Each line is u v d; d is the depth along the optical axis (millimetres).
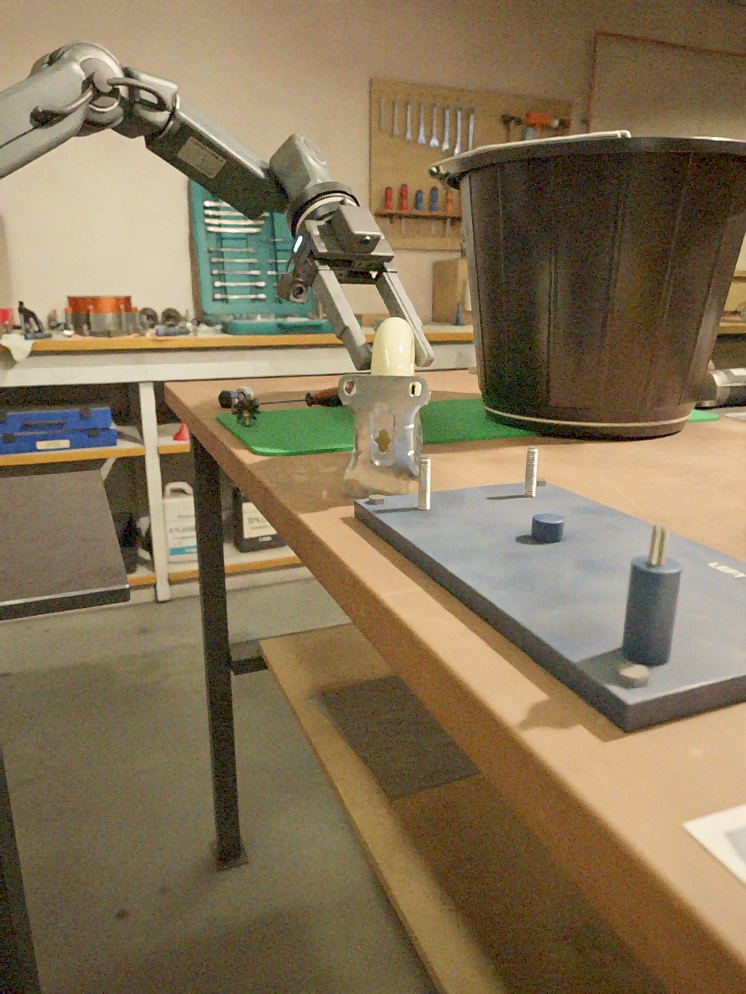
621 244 646
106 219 2737
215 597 1221
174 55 2680
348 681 1139
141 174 2742
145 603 2487
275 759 1666
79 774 1611
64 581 462
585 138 620
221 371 2339
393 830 826
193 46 2696
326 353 2456
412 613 340
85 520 584
